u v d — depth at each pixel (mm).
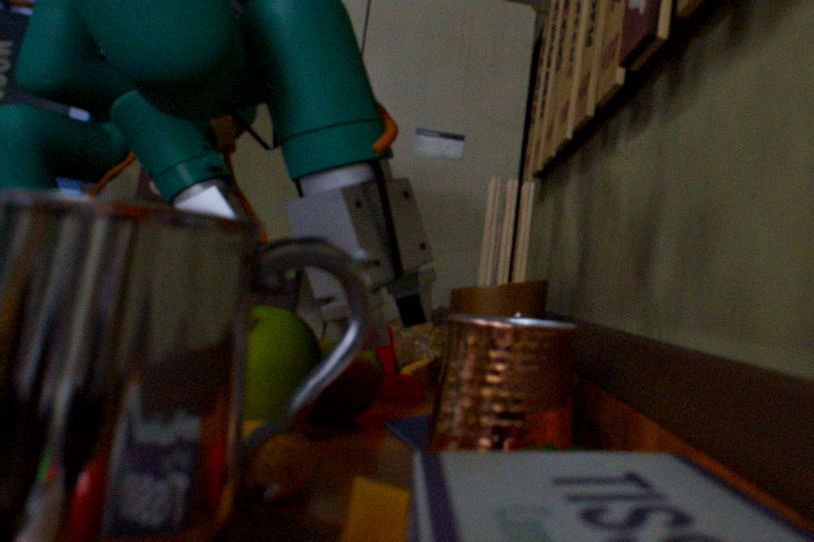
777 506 249
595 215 682
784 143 312
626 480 241
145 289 214
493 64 1262
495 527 182
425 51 1225
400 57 1211
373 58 1197
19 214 209
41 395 199
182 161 771
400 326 866
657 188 492
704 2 415
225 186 797
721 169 381
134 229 214
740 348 331
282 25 460
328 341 571
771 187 320
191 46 394
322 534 317
